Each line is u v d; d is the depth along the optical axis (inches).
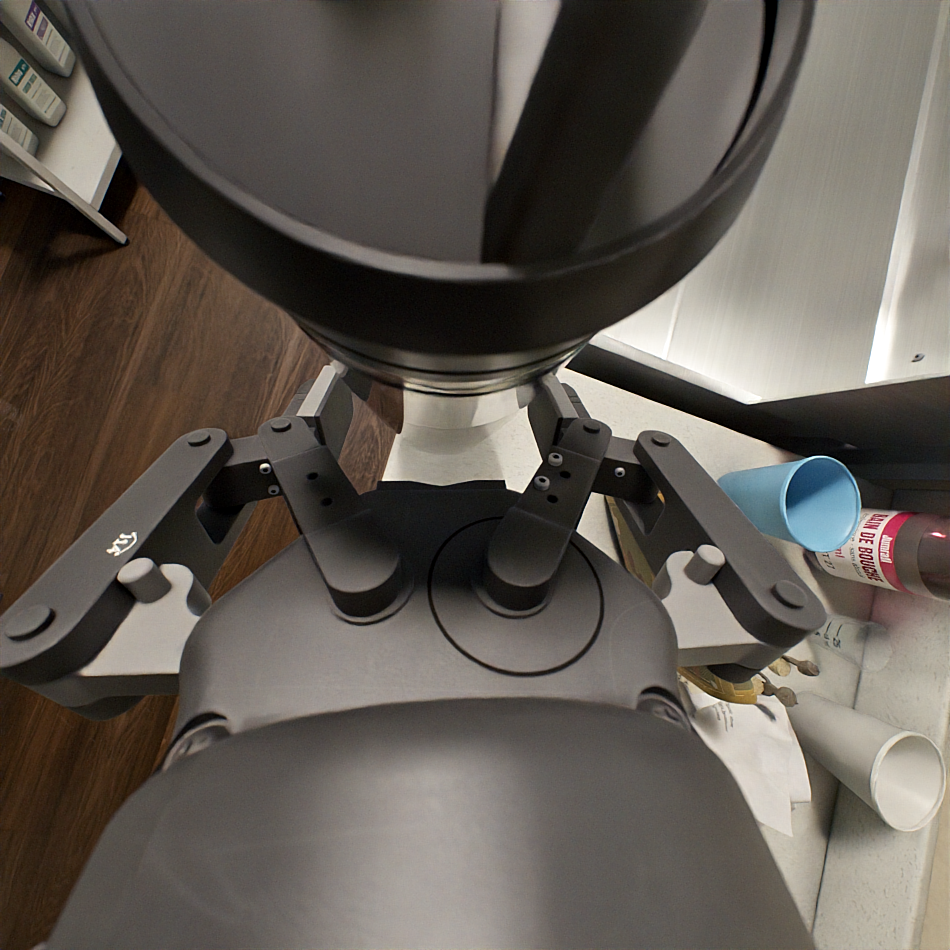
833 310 16.65
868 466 16.01
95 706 2.48
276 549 42.84
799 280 18.55
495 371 2.04
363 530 2.50
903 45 17.25
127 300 40.83
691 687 12.69
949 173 14.47
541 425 5.14
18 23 31.32
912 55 16.75
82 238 40.21
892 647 13.40
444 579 2.61
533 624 2.39
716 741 10.80
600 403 12.44
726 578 2.84
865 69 18.63
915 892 11.37
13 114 34.75
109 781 38.98
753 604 2.60
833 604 14.00
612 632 2.37
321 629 2.29
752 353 19.78
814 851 13.45
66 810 38.18
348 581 2.19
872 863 12.34
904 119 16.27
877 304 15.15
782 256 19.84
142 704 39.78
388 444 45.67
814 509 11.65
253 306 43.27
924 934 11.33
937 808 10.85
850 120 18.56
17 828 37.36
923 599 13.01
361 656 2.18
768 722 11.31
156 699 40.04
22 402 38.67
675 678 2.24
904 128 16.16
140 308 41.04
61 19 34.40
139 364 40.83
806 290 18.07
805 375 16.93
